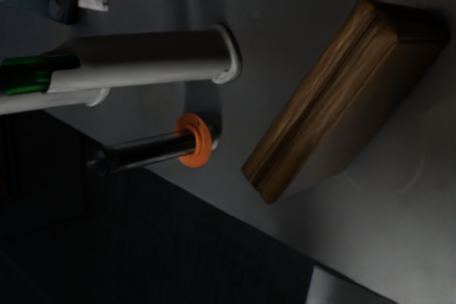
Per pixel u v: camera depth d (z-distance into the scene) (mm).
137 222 1845
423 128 305
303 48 349
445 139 297
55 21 501
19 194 2375
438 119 298
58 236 2204
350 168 340
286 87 362
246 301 1579
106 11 469
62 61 287
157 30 431
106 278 2023
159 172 455
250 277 1555
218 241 1614
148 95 449
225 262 1609
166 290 1805
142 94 454
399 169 318
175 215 1717
